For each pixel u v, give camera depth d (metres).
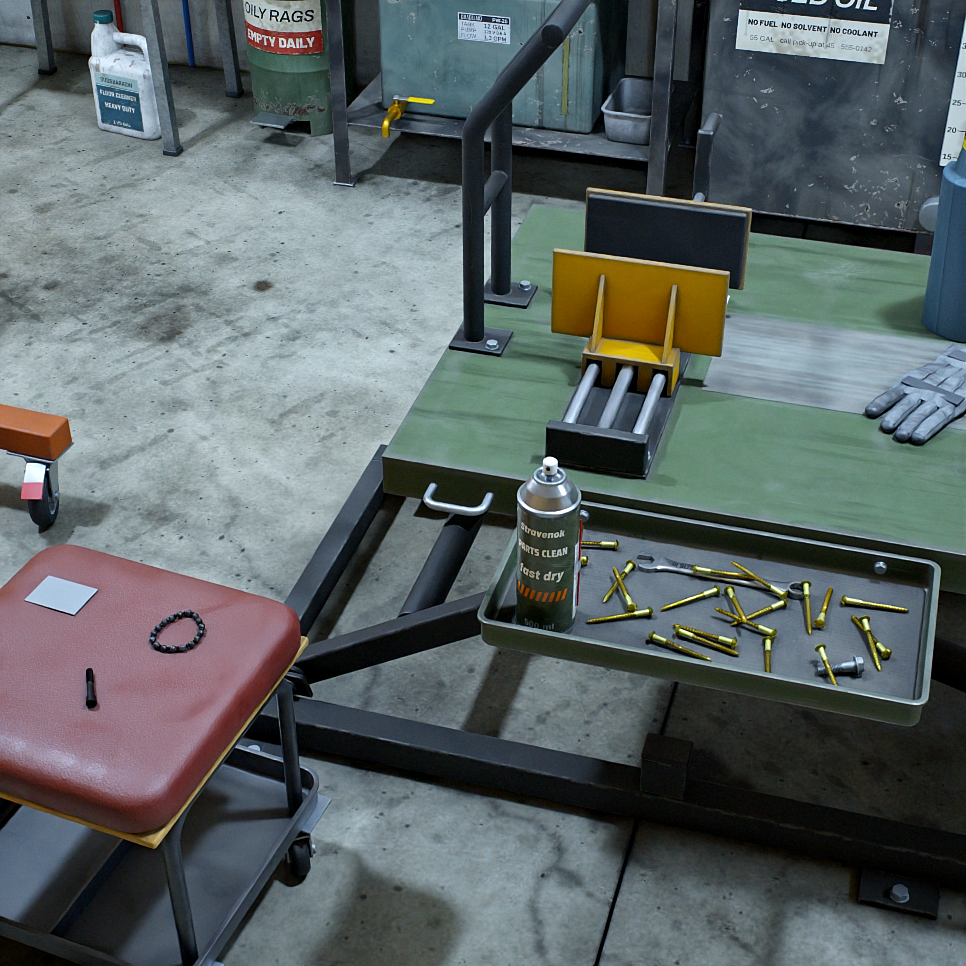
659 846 2.131
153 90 3.889
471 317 2.082
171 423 2.942
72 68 4.333
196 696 1.767
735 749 2.276
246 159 3.868
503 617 1.740
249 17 3.846
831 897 2.063
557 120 3.606
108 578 1.933
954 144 3.270
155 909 1.933
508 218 2.140
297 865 2.053
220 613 1.882
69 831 2.032
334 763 2.251
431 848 2.127
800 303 2.203
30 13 4.378
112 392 3.027
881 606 1.749
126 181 3.767
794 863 2.108
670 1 3.290
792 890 2.072
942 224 2.043
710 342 1.988
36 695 1.770
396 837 2.142
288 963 1.977
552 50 1.850
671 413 1.980
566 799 2.168
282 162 3.855
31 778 1.686
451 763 2.191
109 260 3.450
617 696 2.363
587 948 1.997
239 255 3.471
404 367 3.103
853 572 1.800
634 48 3.960
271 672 1.839
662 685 2.382
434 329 3.220
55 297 3.319
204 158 3.871
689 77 3.865
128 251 3.484
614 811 2.155
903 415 1.952
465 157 1.954
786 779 2.230
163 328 3.219
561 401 2.001
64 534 2.673
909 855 2.050
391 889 2.071
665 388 2.017
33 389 3.034
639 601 1.763
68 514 2.717
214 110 4.106
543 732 2.302
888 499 1.837
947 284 2.079
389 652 2.205
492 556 2.629
